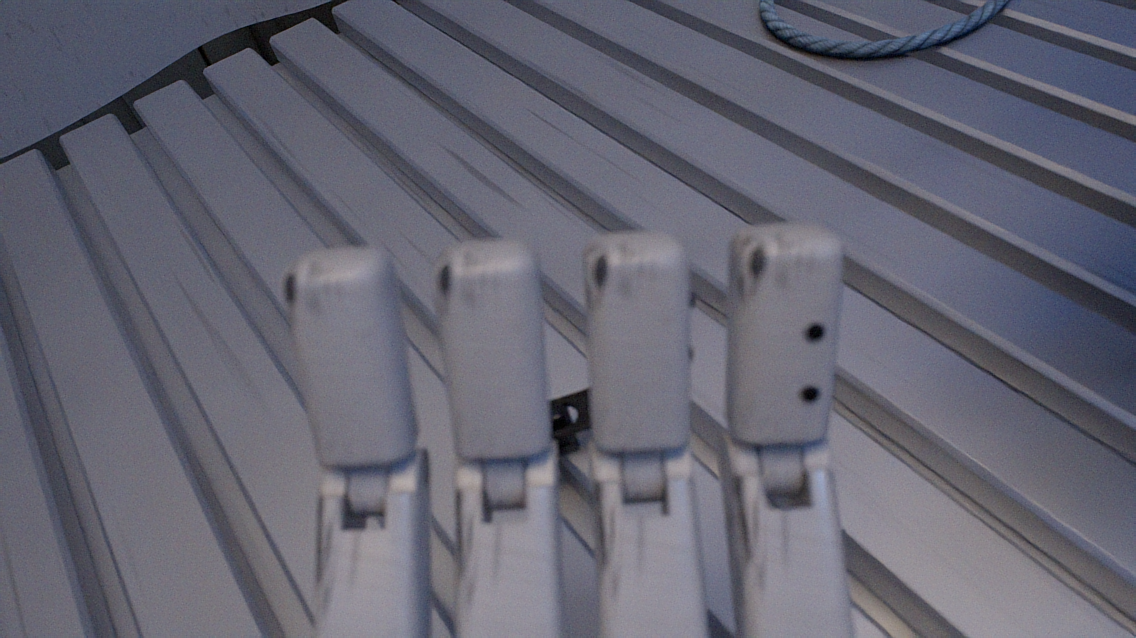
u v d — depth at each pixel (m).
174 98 0.325
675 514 0.108
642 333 0.101
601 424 0.107
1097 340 0.178
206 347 0.224
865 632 0.145
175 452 0.200
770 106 0.256
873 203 0.219
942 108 0.241
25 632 0.173
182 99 0.323
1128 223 0.208
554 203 0.241
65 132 0.864
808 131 0.244
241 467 0.194
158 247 0.259
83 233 0.283
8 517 0.195
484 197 0.248
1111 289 0.188
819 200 0.223
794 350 0.102
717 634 0.153
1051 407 0.180
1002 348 0.182
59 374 0.226
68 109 0.321
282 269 0.241
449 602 0.175
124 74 0.332
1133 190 0.206
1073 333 0.180
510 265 0.098
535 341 0.103
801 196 0.225
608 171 0.247
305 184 0.272
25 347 0.255
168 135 0.306
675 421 0.106
